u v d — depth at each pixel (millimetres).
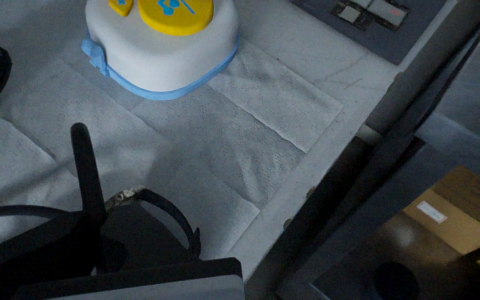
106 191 298
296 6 426
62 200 290
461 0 944
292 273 938
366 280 954
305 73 383
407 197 523
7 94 326
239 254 290
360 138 1409
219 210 302
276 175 324
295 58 391
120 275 81
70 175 300
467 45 905
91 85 342
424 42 425
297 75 380
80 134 153
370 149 1395
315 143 346
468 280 990
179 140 328
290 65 386
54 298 77
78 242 133
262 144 337
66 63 349
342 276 950
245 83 366
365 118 367
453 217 958
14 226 277
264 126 346
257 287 1117
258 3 421
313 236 1212
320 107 365
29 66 341
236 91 360
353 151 1382
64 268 128
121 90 343
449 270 995
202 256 285
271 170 326
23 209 260
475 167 392
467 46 906
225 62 363
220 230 295
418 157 467
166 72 319
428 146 449
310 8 417
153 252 109
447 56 1046
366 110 371
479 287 985
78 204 291
